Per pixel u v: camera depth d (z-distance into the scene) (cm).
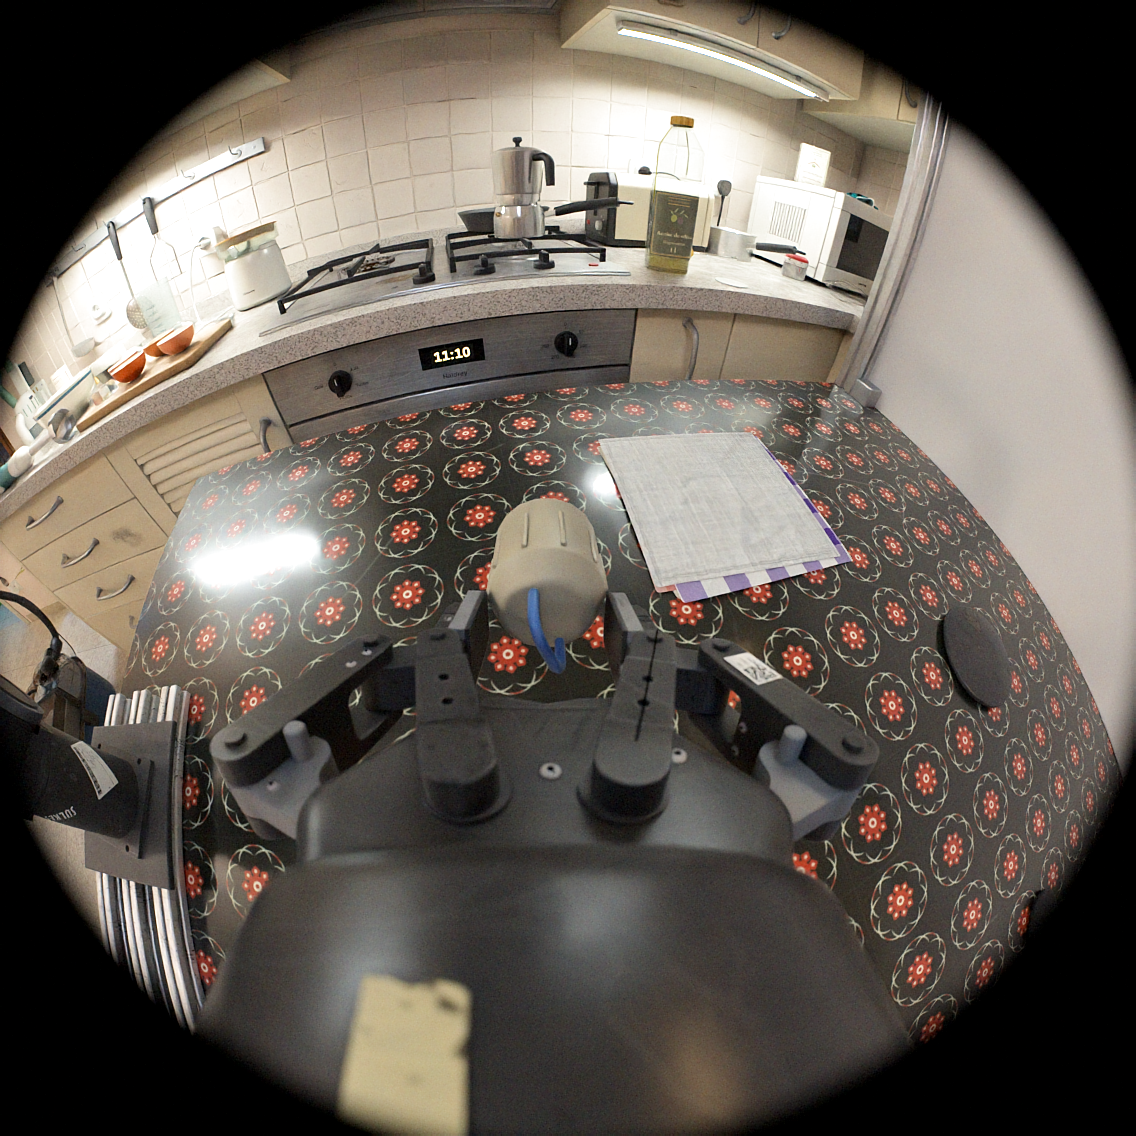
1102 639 19.5
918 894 14.8
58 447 32.3
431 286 46.2
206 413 45.1
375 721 9.7
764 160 69.4
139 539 54.8
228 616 27.7
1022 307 21.8
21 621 95.2
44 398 46.8
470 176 66.1
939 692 24.2
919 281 35.9
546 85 49.1
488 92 48.4
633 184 59.8
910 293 38.5
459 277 48.5
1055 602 27.4
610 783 5.1
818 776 6.4
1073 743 17.8
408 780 5.8
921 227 29.7
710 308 53.5
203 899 13.8
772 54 27.8
